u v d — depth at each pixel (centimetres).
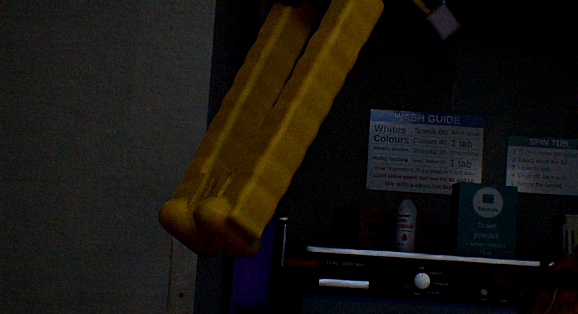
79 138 195.4
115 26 197.3
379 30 465.2
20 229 194.0
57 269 193.1
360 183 458.7
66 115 195.9
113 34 197.2
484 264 379.8
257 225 76.1
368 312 378.8
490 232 392.8
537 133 458.7
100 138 195.3
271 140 77.1
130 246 193.1
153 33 197.0
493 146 458.6
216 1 198.1
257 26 293.0
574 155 456.8
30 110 196.2
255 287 252.6
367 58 464.1
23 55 197.3
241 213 75.3
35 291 192.8
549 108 459.6
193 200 78.9
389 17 465.6
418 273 376.7
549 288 100.8
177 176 194.2
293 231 457.4
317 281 379.8
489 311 377.6
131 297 192.2
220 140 81.8
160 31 197.0
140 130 195.2
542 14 463.8
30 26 197.8
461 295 377.9
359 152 460.0
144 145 194.9
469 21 464.4
